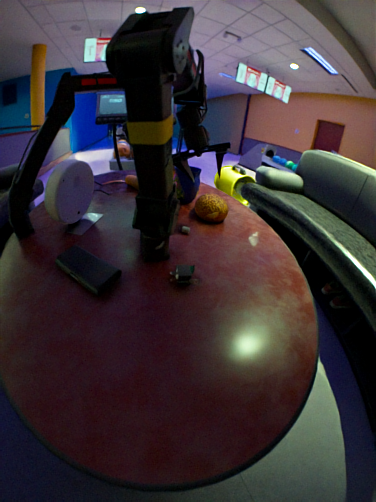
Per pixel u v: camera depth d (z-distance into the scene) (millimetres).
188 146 417
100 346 208
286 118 4752
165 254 373
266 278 362
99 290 266
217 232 494
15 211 322
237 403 163
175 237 451
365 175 835
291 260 425
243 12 1195
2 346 152
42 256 328
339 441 287
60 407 123
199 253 409
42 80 2058
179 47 123
